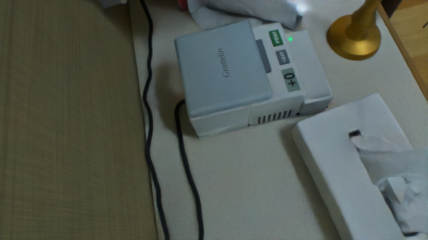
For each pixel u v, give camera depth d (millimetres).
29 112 204
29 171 190
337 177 364
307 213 402
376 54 471
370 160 355
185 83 375
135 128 445
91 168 277
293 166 427
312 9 518
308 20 511
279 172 426
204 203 426
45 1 260
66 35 289
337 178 364
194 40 396
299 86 372
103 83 359
